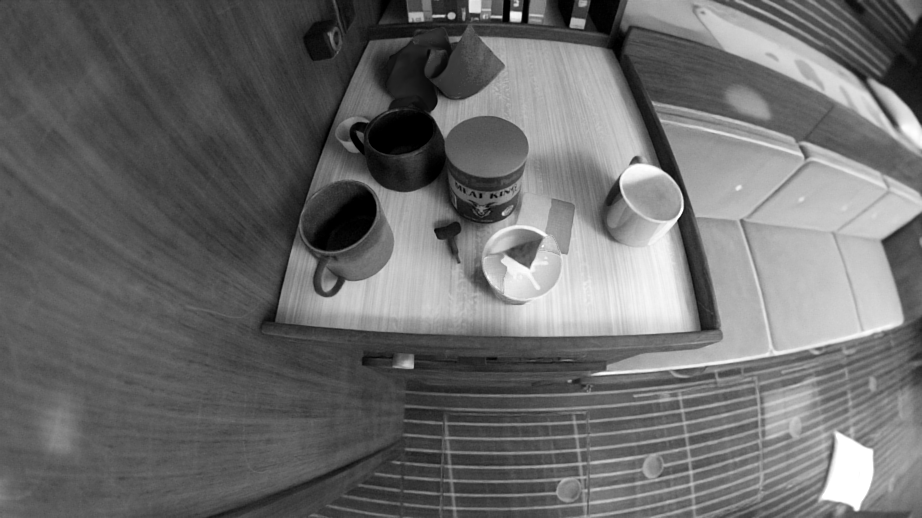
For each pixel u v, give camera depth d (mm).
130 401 148
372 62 588
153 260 186
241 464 269
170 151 194
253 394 314
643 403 1156
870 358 1133
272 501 296
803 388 1120
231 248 289
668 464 1043
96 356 125
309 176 455
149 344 177
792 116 613
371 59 593
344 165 470
